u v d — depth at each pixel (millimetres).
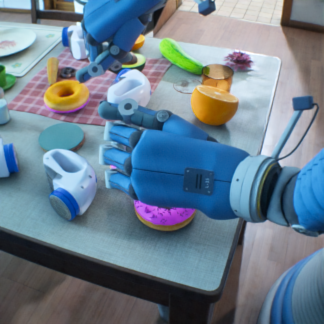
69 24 3123
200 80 1050
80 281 1461
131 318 1351
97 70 787
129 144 595
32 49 1192
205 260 650
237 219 712
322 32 2999
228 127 904
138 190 590
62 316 1353
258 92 1008
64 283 1454
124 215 722
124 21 734
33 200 749
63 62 1132
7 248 779
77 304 1390
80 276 743
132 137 588
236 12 3269
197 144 565
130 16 728
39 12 1645
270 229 1629
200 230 696
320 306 984
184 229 698
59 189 692
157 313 1365
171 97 993
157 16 1800
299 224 489
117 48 761
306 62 2648
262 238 1596
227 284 1446
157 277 628
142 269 639
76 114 945
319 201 392
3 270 1489
